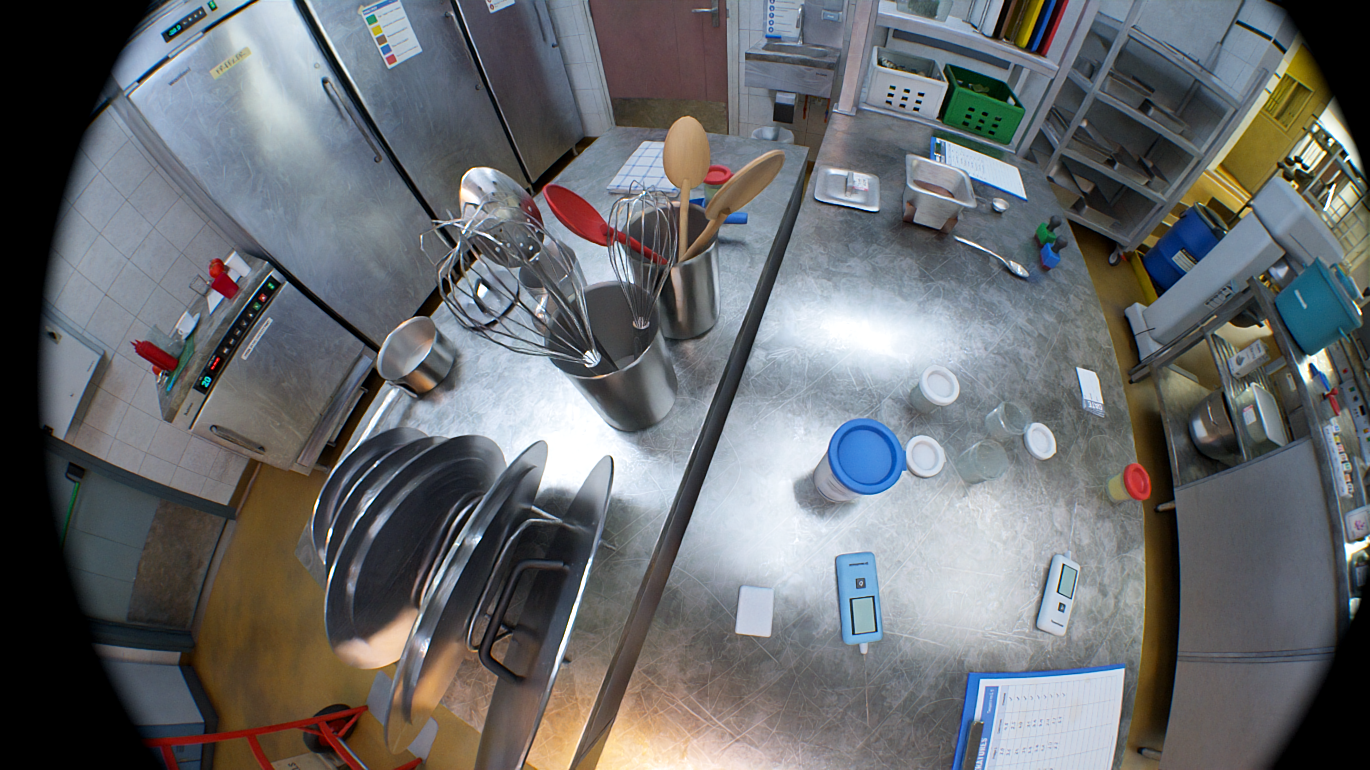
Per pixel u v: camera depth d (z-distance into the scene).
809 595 0.411
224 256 0.969
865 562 0.410
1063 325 0.598
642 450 0.461
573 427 0.479
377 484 0.258
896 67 1.063
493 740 0.187
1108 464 0.454
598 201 0.732
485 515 0.204
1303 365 0.447
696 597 0.416
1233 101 0.641
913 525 0.444
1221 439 0.843
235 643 0.836
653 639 0.392
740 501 0.474
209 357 0.688
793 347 0.588
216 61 0.369
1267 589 0.401
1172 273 1.536
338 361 1.261
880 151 0.908
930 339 0.588
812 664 0.370
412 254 1.509
